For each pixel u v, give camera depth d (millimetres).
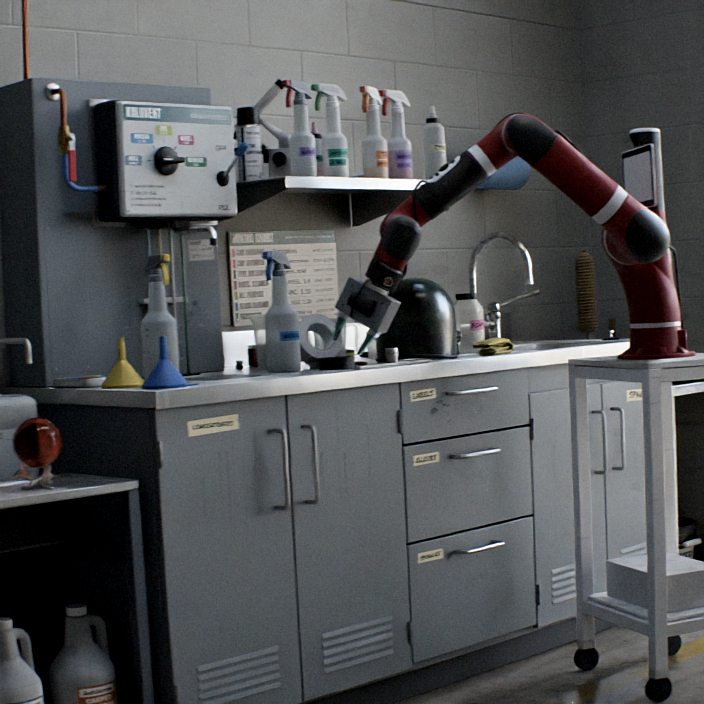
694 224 5050
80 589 3425
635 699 3684
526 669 4073
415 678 3856
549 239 5201
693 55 5001
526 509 4062
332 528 3537
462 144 4878
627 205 3580
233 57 4181
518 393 4042
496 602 3968
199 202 3710
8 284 3612
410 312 3878
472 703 3762
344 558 3564
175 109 3657
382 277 3612
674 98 5072
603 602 3912
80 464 3388
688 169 5052
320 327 3901
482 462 3931
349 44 4511
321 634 3506
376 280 3617
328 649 3522
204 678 3247
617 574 3915
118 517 3290
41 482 3148
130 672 3301
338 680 3544
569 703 3697
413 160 4707
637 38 5165
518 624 4035
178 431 3213
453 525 3846
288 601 3433
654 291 3787
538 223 5158
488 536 3946
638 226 3583
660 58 5101
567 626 4328
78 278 3584
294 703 3441
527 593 4064
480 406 3928
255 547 3364
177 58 4037
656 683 3630
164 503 3182
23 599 3620
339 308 3696
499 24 5029
